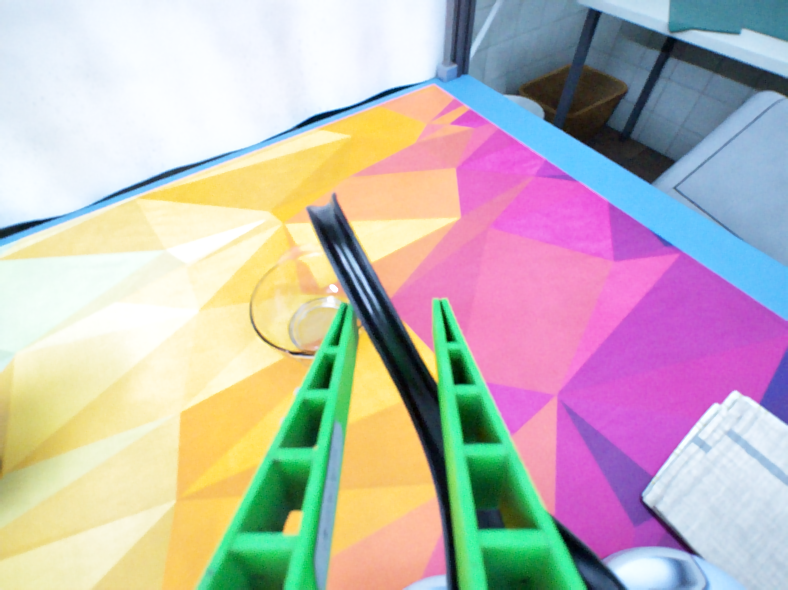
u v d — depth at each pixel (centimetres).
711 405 39.5
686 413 39.1
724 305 46.2
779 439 36.8
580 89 209.0
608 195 58.2
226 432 39.7
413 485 36.2
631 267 50.0
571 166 62.4
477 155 64.9
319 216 10.8
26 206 57.8
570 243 52.8
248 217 58.2
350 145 67.9
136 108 57.4
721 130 68.3
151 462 38.3
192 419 40.6
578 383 41.3
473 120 71.0
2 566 33.7
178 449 38.9
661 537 33.2
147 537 34.6
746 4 108.4
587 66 196.5
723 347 43.1
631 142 197.5
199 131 63.5
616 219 55.1
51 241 56.8
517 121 70.4
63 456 38.9
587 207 56.7
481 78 173.6
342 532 34.2
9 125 49.9
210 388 42.6
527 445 37.9
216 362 44.4
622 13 112.8
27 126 51.1
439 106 74.2
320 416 8.0
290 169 64.6
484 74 173.1
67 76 50.7
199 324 47.5
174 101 58.8
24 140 51.7
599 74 193.5
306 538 5.3
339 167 64.4
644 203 56.9
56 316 49.0
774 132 63.2
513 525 6.4
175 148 63.9
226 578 5.3
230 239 55.7
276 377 43.0
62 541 34.6
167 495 36.5
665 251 51.4
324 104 73.7
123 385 43.2
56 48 48.5
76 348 46.1
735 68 152.6
